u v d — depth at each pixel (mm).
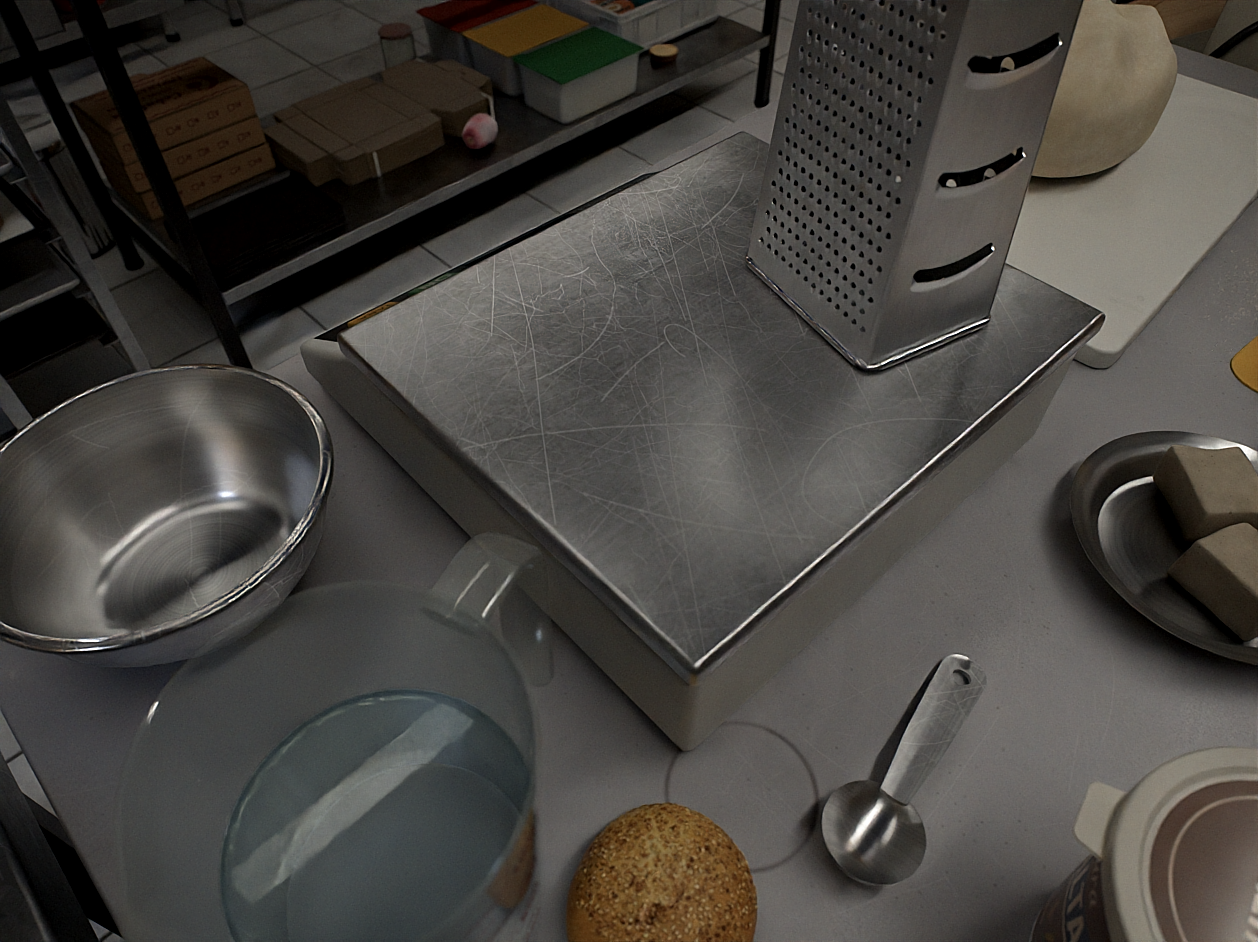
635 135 2540
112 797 381
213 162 1906
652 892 321
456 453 385
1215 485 451
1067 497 489
